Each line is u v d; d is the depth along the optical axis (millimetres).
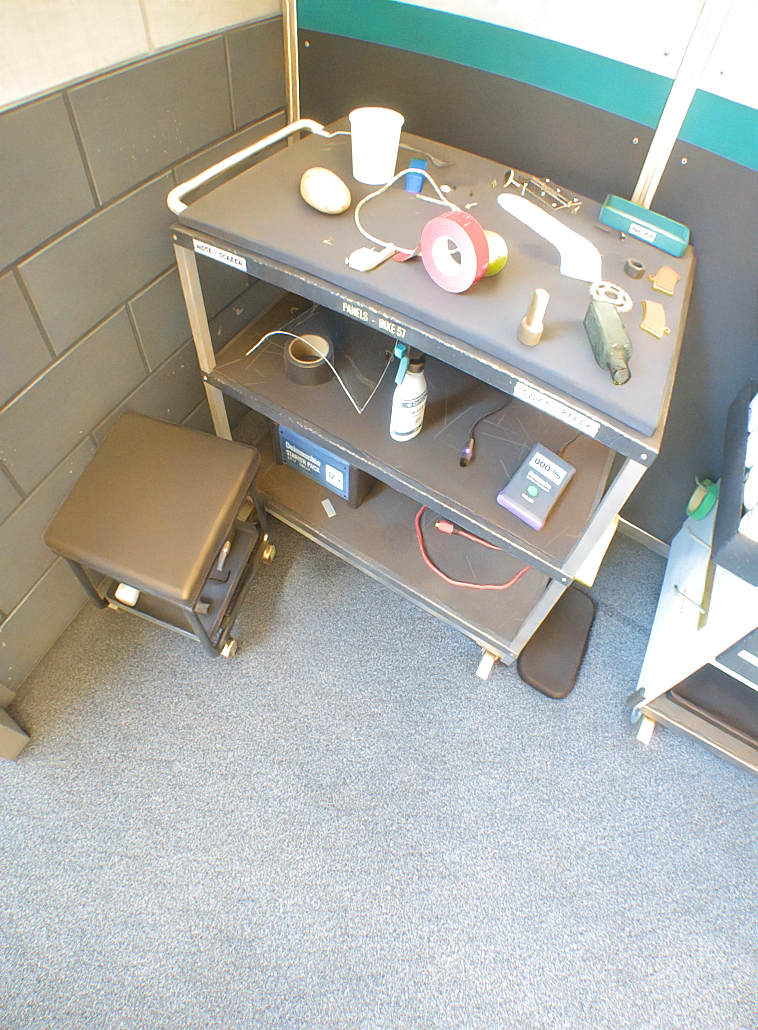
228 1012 863
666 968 940
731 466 852
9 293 778
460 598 1185
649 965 943
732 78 713
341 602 1366
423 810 1109
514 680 1284
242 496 1056
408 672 1280
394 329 708
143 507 992
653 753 1195
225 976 897
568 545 883
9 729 1022
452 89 965
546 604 948
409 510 1302
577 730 1222
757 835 1088
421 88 994
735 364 1022
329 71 1062
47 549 1101
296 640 1302
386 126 854
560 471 932
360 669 1275
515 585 1212
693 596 1035
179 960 903
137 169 899
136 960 893
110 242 924
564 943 966
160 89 854
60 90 703
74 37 682
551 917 994
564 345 663
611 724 1233
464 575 1217
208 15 861
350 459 975
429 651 1312
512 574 1227
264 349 1089
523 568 1237
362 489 1254
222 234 773
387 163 844
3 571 999
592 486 956
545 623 1338
